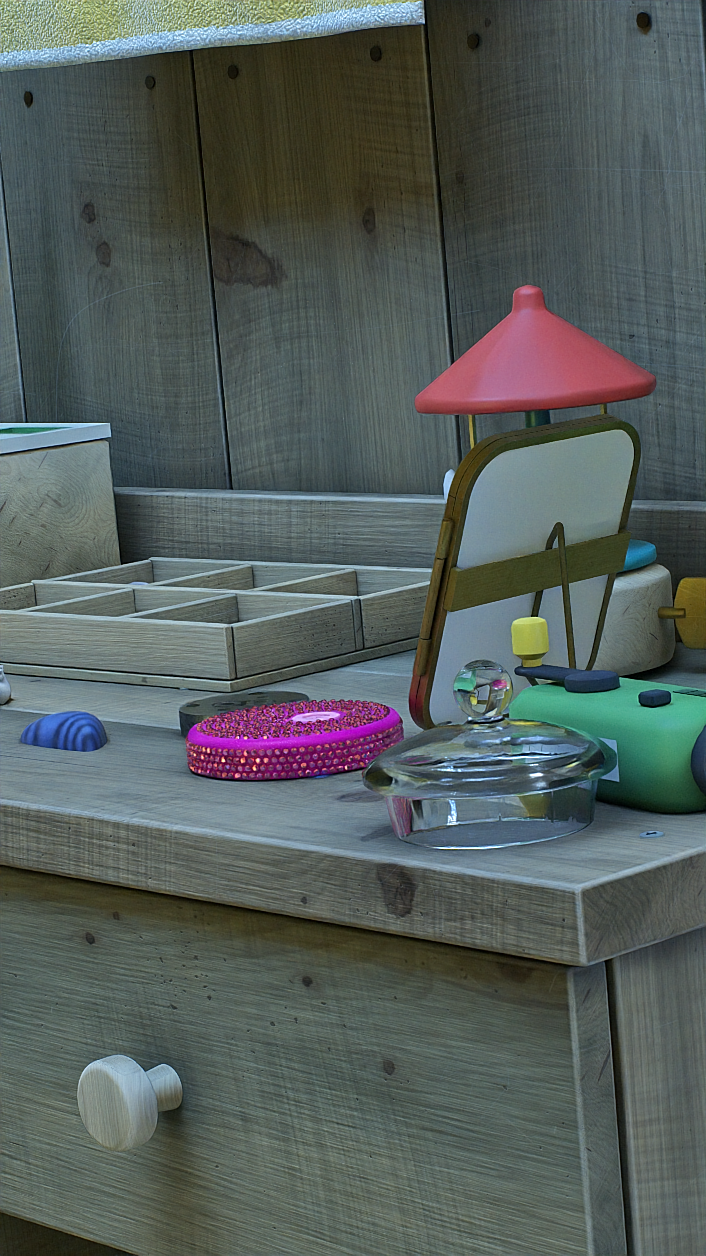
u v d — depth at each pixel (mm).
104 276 1912
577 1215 1118
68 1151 1346
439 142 1683
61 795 1320
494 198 1659
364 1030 1188
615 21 1577
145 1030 1291
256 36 1635
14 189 1964
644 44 1565
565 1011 1106
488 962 1131
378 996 1179
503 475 1330
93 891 1302
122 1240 1327
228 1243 1273
